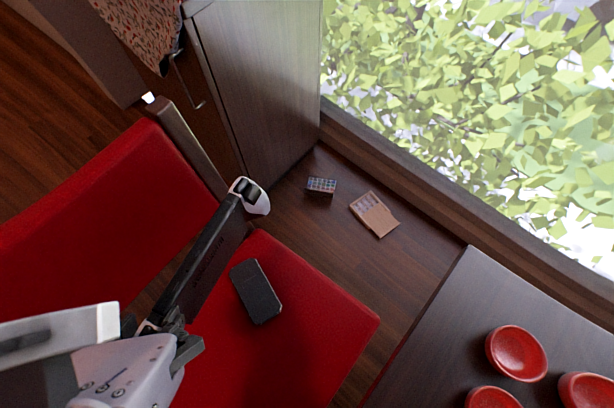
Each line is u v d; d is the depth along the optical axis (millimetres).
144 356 291
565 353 493
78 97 1648
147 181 527
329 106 1442
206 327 751
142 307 1237
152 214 569
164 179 553
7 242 420
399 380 478
